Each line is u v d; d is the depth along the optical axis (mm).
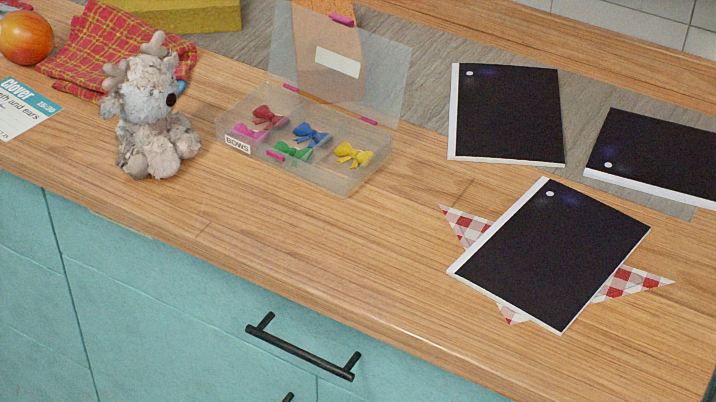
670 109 1446
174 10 1550
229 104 1451
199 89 1477
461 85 1474
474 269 1202
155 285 1432
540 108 1434
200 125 1415
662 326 1149
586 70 1518
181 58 1518
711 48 1430
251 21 1610
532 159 1350
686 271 1213
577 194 1300
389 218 1278
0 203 1527
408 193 1313
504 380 1100
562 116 1433
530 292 1175
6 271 1650
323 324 1275
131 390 1668
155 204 1295
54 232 1499
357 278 1201
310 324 1290
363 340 1251
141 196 1306
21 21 1468
